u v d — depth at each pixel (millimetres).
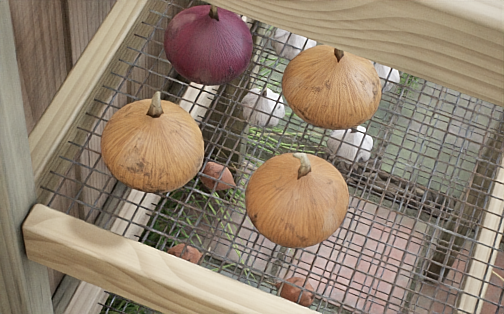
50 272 1125
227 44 709
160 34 1208
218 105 1412
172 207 1492
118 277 650
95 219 1227
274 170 649
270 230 642
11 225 642
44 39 858
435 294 665
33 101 886
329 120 698
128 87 1175
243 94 1348
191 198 1524
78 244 643
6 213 629
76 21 917
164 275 636
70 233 647
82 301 949
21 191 630
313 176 639
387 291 1518
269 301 633
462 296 990
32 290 728
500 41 375
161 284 636
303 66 703
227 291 634
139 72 1179
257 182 653
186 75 718
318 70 695
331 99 692
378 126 1689
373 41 400
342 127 704
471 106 1732
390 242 1566
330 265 1534
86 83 714
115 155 657
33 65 856
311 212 637
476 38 378
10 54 537
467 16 373
